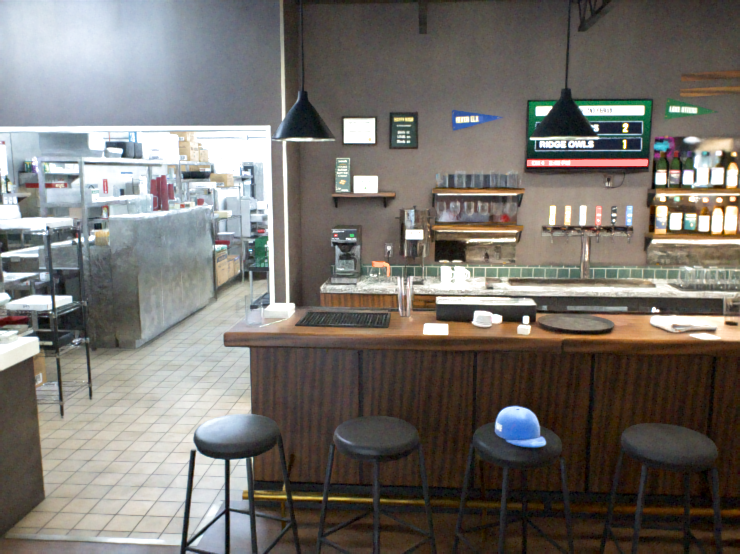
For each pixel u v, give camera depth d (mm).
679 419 3334
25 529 3355
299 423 3491
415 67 5375
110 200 7048
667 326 3028
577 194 5438
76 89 4940
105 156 7015
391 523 3410
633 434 2650
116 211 7226
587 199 5438
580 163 5299
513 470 3443
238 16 4767
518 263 5564
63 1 4844
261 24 4764
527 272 5558
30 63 4935
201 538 3272
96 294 6713
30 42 4910
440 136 5447
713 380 3304
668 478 3387
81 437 4517
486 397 3392
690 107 5259
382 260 5647
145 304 6838
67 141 6462
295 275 5440
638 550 3165
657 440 2579
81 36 4875
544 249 5529
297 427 3496
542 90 5329
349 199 5586
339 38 5384
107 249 6628
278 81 4819
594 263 5516
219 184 9950
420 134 5456
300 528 3363
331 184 5577
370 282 5302
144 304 6813
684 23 5169
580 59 5270
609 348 2857
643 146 5242
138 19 4824
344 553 2666
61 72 4928
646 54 5226
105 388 5539
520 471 3441
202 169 10573
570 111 2906
